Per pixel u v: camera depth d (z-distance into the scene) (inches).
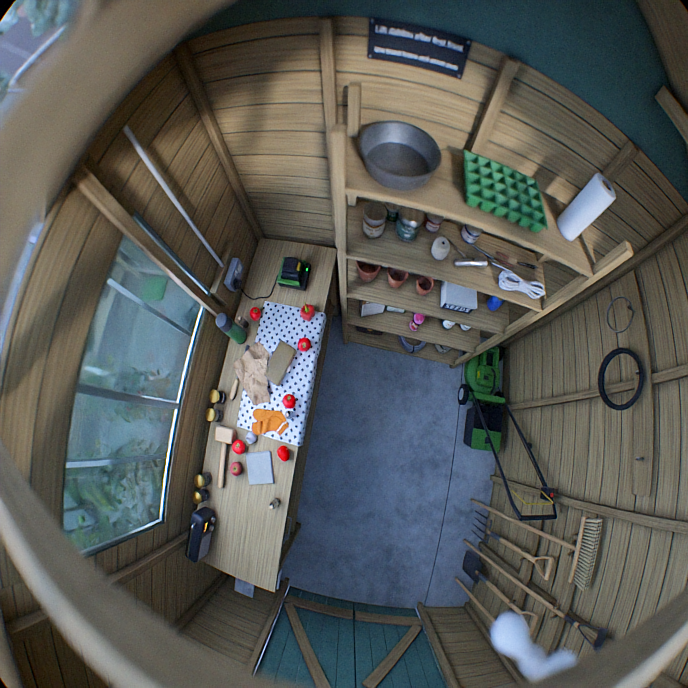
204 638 36.50
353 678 37.57
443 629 55.52
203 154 33.84
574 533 34.42
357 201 43.73
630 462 27.45
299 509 77.09
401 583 70.57
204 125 31.42
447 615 62.47
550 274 47.30
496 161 30.16
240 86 26.77
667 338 22.53
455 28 16.37
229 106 29.85
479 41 16.68
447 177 28.78
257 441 49.43
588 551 28.58
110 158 17.54
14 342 10.52
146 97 18.93
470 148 29.09
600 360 40.45
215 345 51.73
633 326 29.96
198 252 39.96
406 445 81.75
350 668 40.60
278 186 46.17
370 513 76.75
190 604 42.69
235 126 33.46
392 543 74.18
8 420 9.72
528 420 65.88
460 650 45.70
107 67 2.74
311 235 59.81
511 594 49.13
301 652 43.14
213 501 46.30
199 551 38.93
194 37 18.86
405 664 42.88
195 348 44.30
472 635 51.29
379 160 29.10
